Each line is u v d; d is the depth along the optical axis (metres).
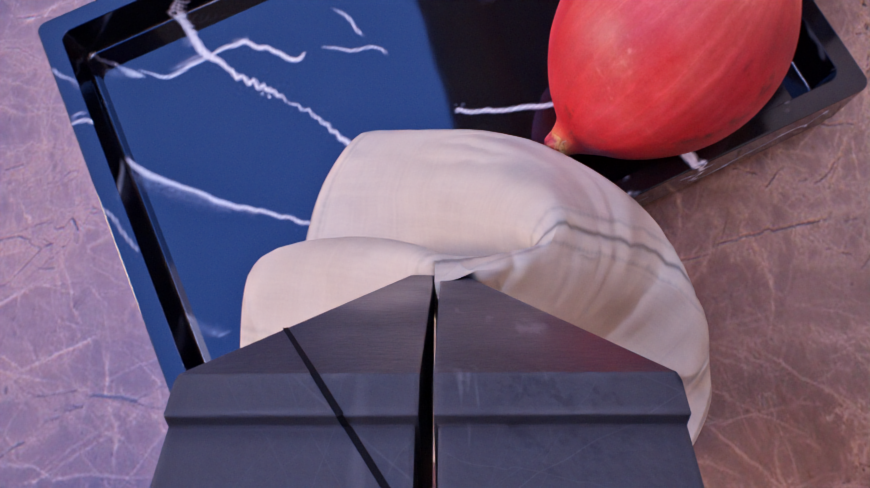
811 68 0.261
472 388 0.075
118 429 0.265
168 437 0.074
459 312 0.114
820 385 0.257
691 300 0.236
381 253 0.179
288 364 0.081
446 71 0.273
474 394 0.074
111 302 0.276
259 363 0.081
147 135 0.274
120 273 0.279
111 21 0.273
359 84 0.274
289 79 0.276
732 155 0.252
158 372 0.269
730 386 0.258
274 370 0.078
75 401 0.268
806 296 0.264
